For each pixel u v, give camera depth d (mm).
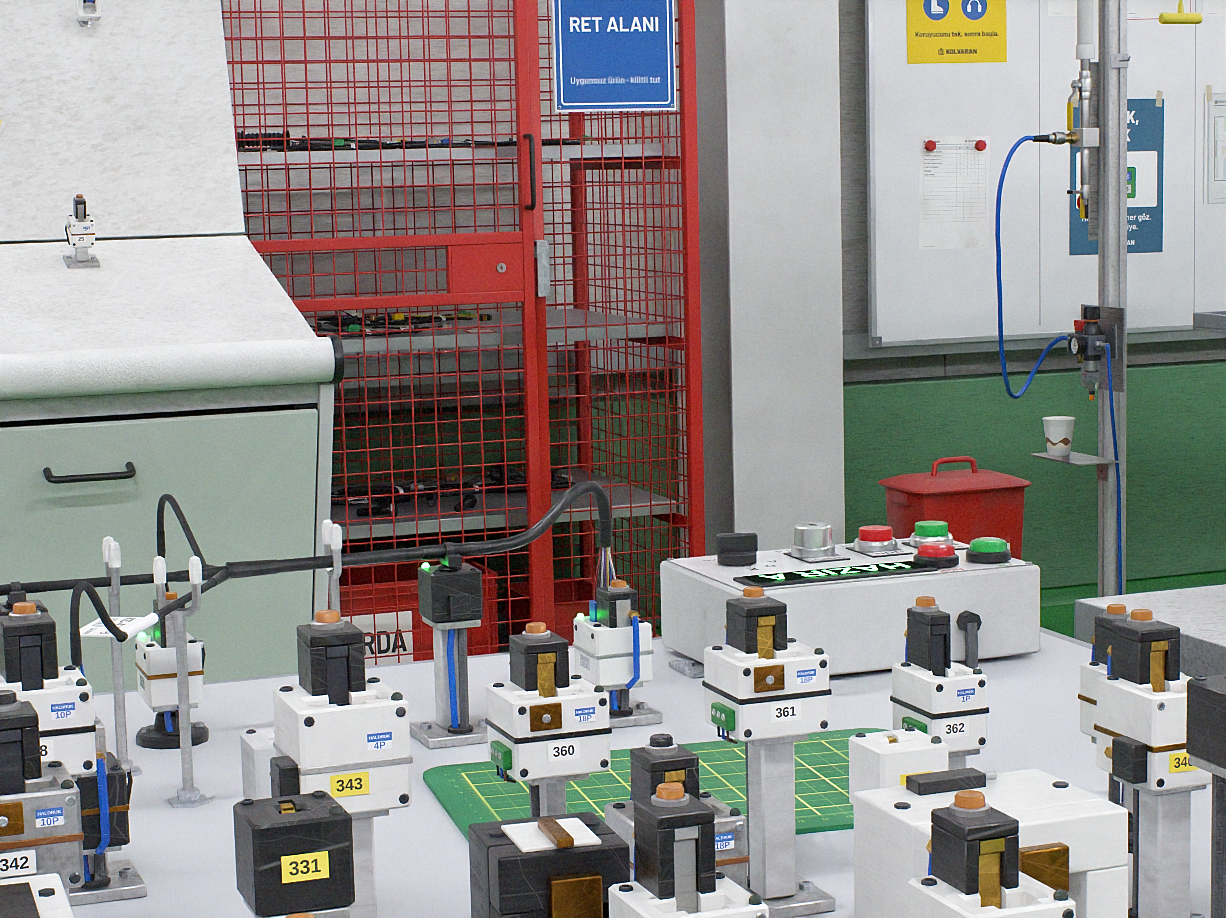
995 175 6358
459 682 1352
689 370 5263
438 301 5014
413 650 5199
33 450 2887
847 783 1235
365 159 5033
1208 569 6806
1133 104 6481
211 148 3453
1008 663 1524
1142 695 959
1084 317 5085
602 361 6042
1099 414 5162
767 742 1023
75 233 3232
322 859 701
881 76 6208
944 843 701
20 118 3369
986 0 6290
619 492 5524
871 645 1490
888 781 922
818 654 1024
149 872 1118
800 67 5752
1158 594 1745
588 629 1380
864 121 6401
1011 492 5531
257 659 3105
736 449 5805
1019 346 6462
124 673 3046
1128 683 977
